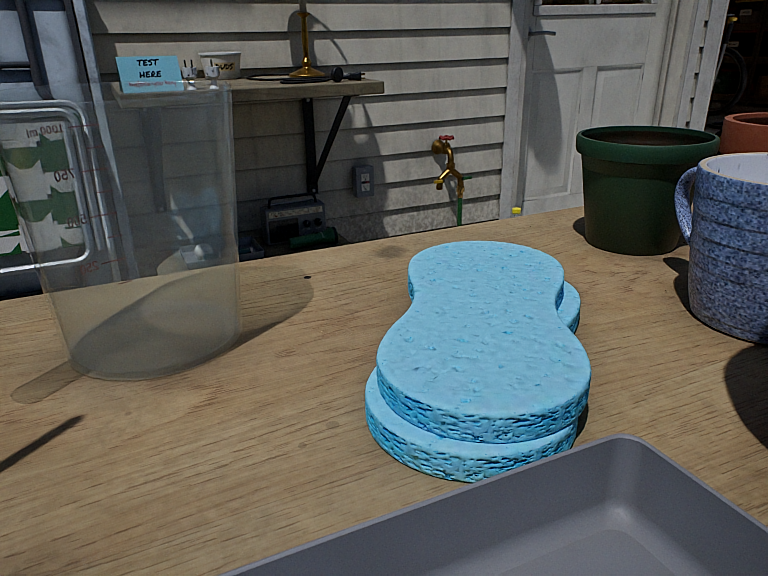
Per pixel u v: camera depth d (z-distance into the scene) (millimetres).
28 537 230
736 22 8011
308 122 2257
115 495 249
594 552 213
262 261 498
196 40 2026
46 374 338
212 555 219
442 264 400
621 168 465
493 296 351
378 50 2292
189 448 276
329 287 445
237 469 262
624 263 479
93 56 1826
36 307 421
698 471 256
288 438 281
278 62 2152
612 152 460
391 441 263
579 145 492
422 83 2412
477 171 2658
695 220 370
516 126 2662
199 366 343
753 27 7513
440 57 2404
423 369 277
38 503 246
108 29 1907
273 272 475
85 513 240
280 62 2155
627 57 2931
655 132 531
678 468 207
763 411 295
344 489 249
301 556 177
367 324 388
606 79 2925
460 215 2559
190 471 261
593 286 438
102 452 274
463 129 2565
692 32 2898
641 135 536
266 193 2294
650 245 488
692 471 256
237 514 237
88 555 221
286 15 2114
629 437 222
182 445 278
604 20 2803
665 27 2965
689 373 327
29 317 407
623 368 333
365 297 427
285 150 2273
